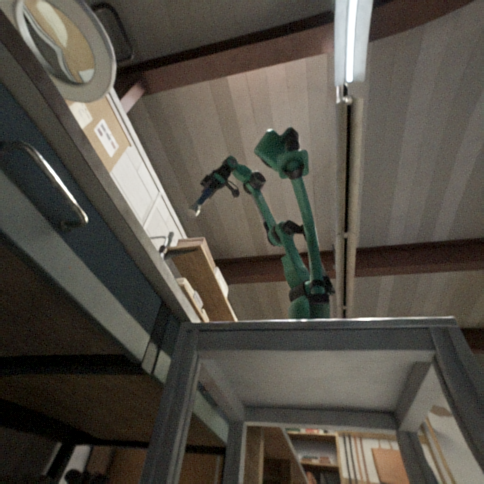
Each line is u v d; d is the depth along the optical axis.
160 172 3.072
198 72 2.074
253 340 0.510
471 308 4.145
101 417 0.902
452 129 2.486
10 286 0.414
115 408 0.814
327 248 3.604
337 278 3.345
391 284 3.958
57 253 0.383
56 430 1.128
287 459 2.055
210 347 0.519
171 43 2.245
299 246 3.628
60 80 0.666
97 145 1.557
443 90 2.296
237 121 2.613
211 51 2.245
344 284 3.387
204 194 0.840
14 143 0.311
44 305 0.443
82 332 0.496
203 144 2.798
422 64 2.191
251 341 0.510
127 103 1.943
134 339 0.524
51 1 0.575
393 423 0.732
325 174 2.893
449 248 3.333
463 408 0.387
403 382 0.616
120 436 1.076
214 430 0.853
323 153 2.743
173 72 2.091
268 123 2.596
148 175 2.059
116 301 0.486
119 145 1.743
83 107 1.481
